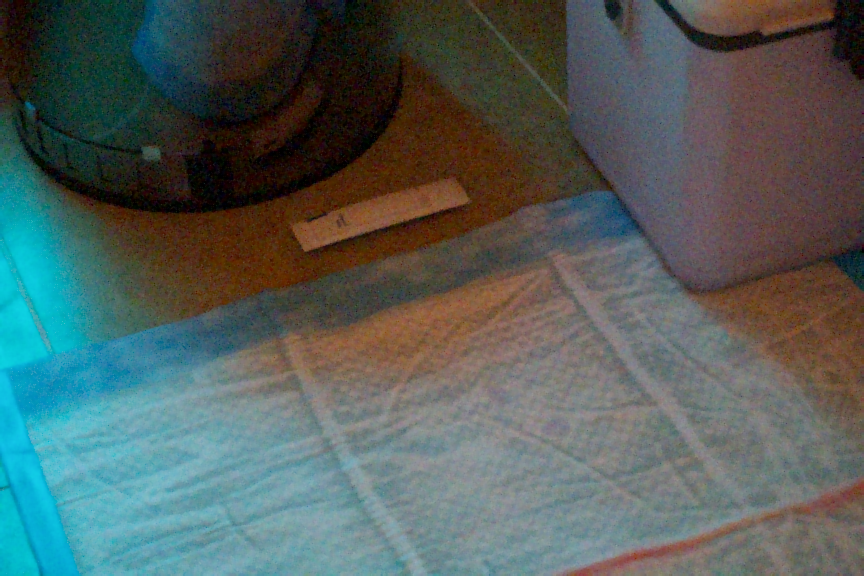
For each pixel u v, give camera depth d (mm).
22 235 1264
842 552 1026
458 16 1438
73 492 1083
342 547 1045
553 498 1066
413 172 1297
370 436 1108
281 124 1247
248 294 1210
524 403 1124
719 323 1168
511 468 1085
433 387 1136
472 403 1125
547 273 1205
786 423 1102
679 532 1036
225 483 1084
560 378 1138
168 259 1239
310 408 1125
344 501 1070
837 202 1170
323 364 1153
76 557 1047
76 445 1110
